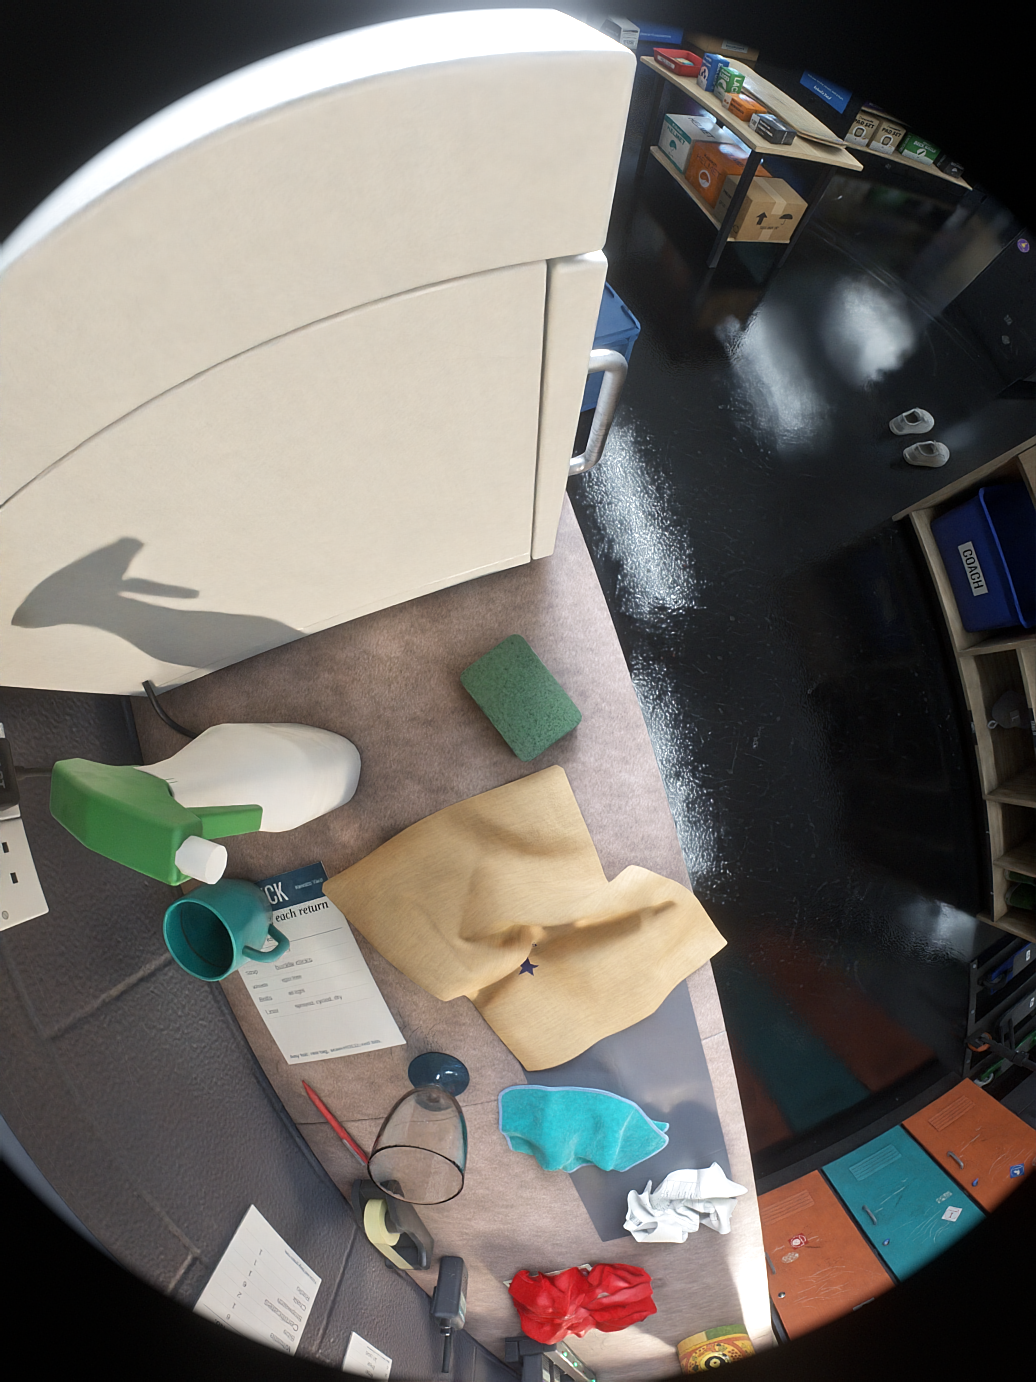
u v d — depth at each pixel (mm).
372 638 462
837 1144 1293
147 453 144
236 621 346
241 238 82
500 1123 439
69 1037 241
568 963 435
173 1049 343
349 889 398
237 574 274
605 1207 438
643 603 1371
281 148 61
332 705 460
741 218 1159
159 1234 193
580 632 463
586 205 103
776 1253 899
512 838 445
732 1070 447
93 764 203
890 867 1345
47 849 298
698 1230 436
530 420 220
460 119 67
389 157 74
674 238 1425
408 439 206
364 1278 361
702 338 1405
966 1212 643
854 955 1335
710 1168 416
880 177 1474
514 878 436
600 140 79
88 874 336
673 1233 377
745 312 1412
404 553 339
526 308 144
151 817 172
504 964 404
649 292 1412
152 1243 180
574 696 461
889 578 1378
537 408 212
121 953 338
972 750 1337
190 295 92
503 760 458
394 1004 449
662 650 1367
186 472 166
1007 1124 862
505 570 464
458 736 459
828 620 1372
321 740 394
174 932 377
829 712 1362
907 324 1421
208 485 181
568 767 458
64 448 118
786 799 1353
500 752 459
